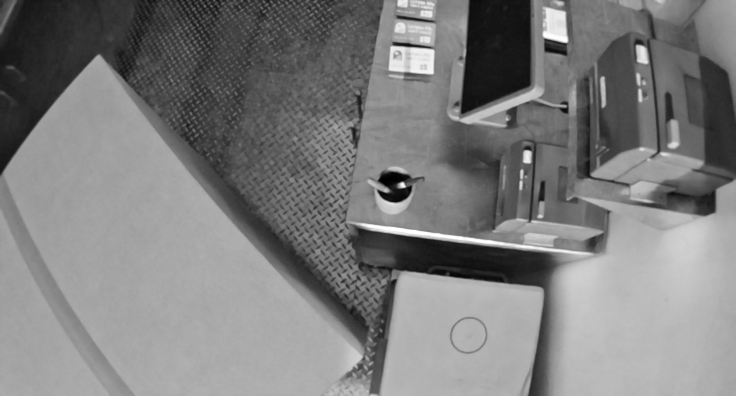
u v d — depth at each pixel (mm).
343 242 1826
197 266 891
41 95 1427
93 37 1710
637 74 448
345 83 1978
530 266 1183
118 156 943
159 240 902
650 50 459
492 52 764
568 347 951
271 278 888
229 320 868
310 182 1879
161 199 922
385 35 1008
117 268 886
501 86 724
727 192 482
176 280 884
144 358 843
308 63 2000
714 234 502
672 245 615
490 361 980
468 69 817
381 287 1787
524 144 828
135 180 931
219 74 1990
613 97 482
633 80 451
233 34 2038
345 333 955
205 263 893
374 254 1377
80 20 1573
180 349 851
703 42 550
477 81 785
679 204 535
